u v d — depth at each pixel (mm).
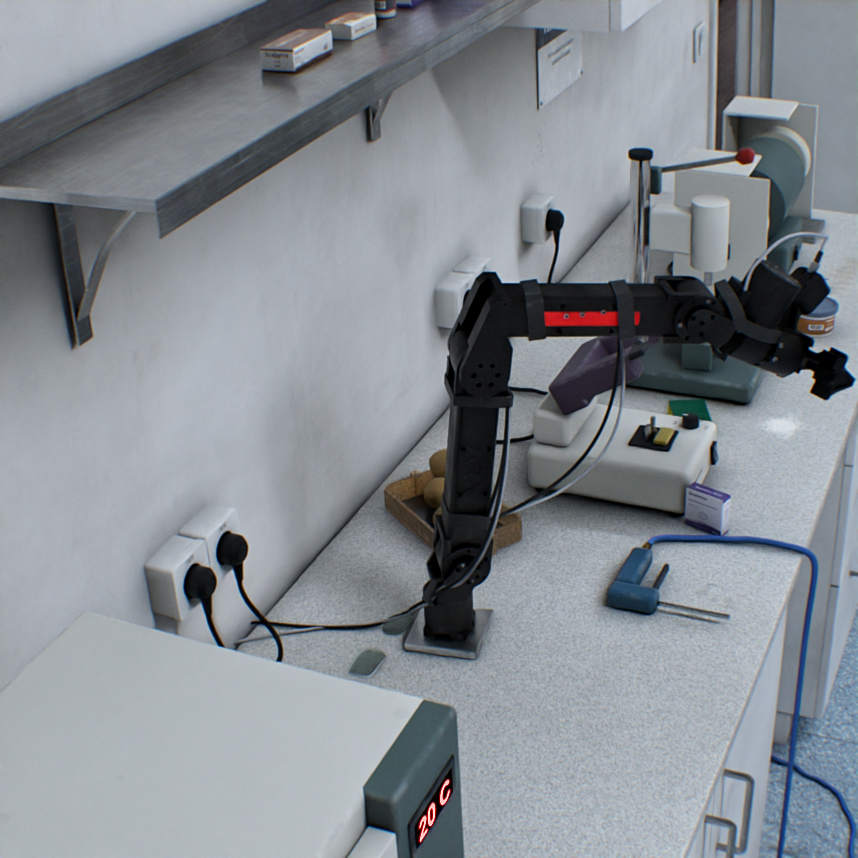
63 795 1048
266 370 1771
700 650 1736
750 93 4525
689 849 1464
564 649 1754
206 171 1193
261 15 1597
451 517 1682
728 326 1608
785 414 2244
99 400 1457
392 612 1841
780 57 4395
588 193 2858
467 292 2231
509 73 2362
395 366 2126
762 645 1737
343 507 2038
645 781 1539
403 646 1777
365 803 1044
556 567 1910
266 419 1791
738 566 1888
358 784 1049
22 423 1346
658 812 1495
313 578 1916
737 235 2524
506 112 2377
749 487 2060
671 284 1633
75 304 1375
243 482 1762
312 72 1453
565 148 2685
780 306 1615
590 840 1465
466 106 2217
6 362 1310
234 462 1734
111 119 1348
